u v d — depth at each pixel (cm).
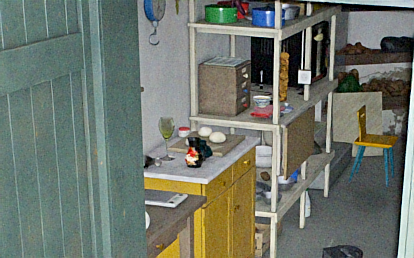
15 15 221.2
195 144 439.0
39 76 232.8
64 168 255.1
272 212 529.3
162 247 376.9
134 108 292.2
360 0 238.7
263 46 600.5
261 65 605.8
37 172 241.1
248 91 542.0
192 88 515.2
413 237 194.2
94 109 265.3
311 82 619.4
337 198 676.0
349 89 778.7
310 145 572.3
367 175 737.6
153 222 383.0
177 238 443.1
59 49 241.1
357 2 239.1
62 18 243.6
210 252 452.9
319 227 613.1
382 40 798.8
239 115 527.4
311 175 605.7
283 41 594.3
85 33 254.1
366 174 740.3
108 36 267.7
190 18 500.2
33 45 228.1
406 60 797.9
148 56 453.7
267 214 529.1
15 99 225.8
